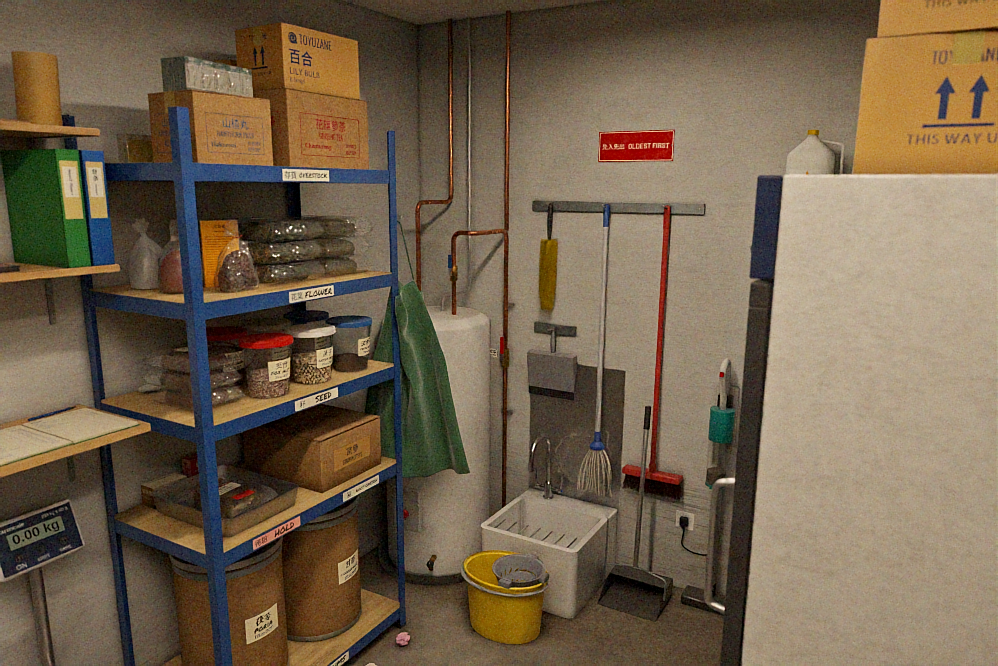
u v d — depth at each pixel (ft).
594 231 10.562
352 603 9.253
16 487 6.925
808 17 8.688
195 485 8.276
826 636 4.981
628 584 10.917
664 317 10.255
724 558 10.436
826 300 4.604
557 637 9.641
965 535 4.440
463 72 11.195
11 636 7.036
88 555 7.634
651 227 10.120
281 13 9.077
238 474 8.515
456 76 11.270
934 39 4.367
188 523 7.598
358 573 9.394
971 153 4.386
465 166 11.475
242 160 6.968
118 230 7.530
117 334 7.646
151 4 7.574
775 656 5.192
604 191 10.376
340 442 8.545
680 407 10.370
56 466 7.237
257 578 7.783
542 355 11.139
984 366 4.234
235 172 6.631
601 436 11.090
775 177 4.629
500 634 9.479
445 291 12.099
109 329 7.563
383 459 9.426
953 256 4.216
